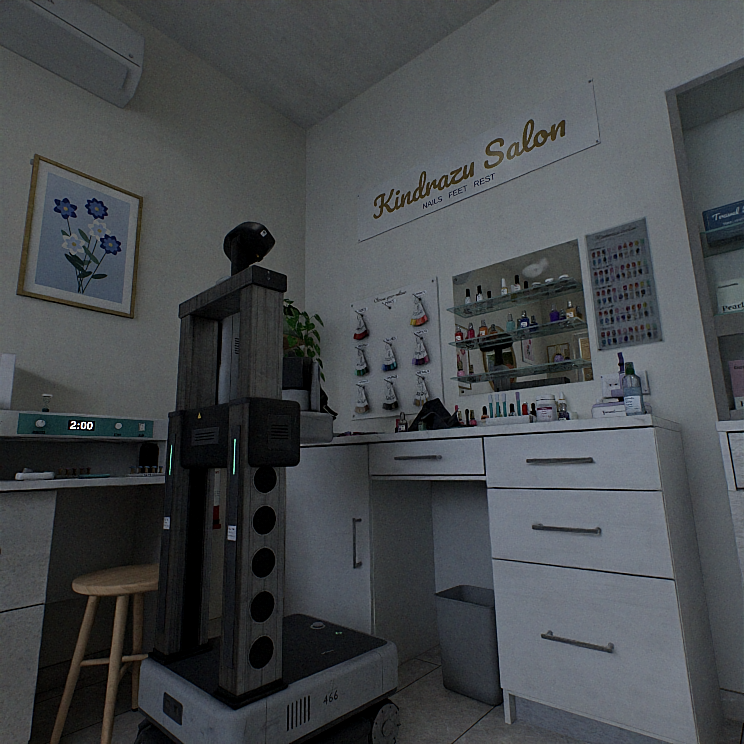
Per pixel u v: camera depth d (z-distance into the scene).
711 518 1.541
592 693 1.288
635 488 1.289
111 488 1.949
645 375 1.682
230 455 1.177
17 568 1.321
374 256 2.662
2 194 1.843
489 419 1.664
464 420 2.087
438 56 2.560
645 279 1.757
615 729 1.295
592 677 1.294
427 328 2.339
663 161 1.777
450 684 1.649
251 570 1.106
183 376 1.452
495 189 2.221
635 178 1.832
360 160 2.843
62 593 1.771
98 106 2.176
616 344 1.790
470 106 2.379
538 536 1.435
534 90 2.162
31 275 1.866
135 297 2.178
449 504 2.131
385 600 1.859
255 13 2.392
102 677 1.818
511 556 1.479
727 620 1.482
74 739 1.404
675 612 1.196
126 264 2.156
